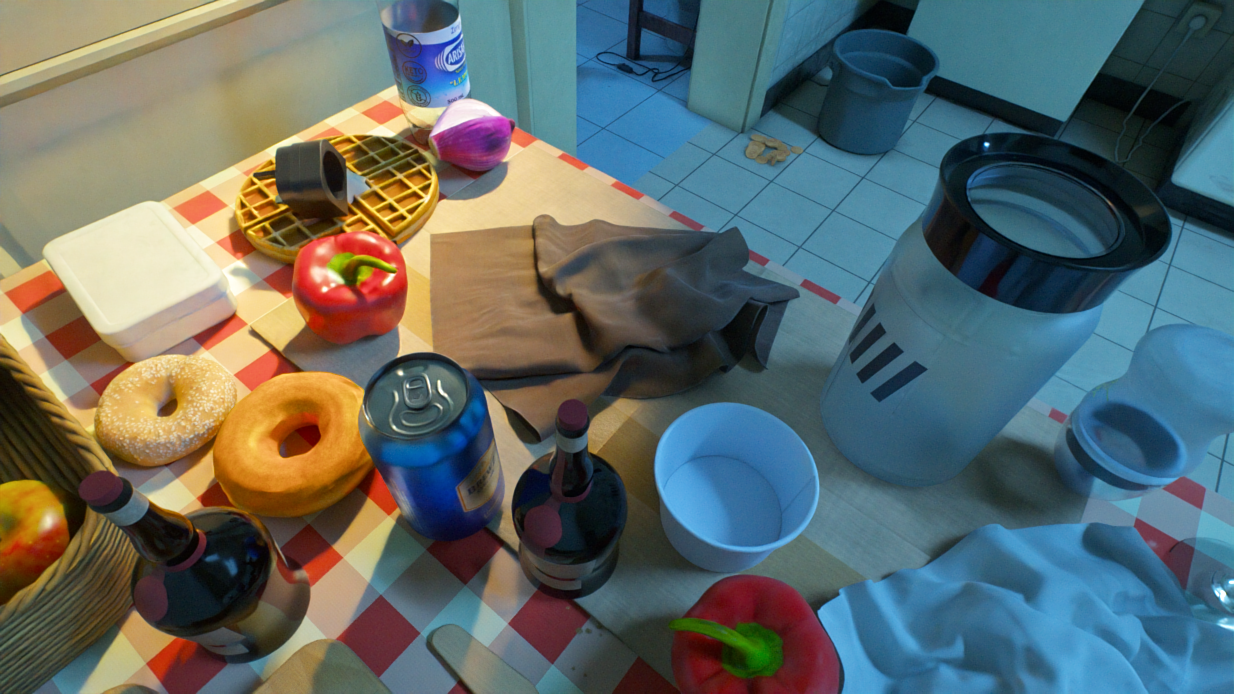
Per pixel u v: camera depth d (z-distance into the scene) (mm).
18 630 308
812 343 516
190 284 482
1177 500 447
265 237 545
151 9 600
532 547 330
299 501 390
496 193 617
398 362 341
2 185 583
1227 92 1765
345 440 407
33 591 305
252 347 497
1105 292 299
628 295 536
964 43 2056
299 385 430
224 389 449
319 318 446
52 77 564
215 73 677
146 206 532
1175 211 1891
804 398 483
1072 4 1830
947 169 327
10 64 542
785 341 517
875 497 434
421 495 344
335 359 488
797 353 509
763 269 567
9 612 299
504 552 405
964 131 2111
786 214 1811
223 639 326
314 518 414
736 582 333
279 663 361
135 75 626
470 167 620
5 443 430
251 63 701
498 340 490
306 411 427
